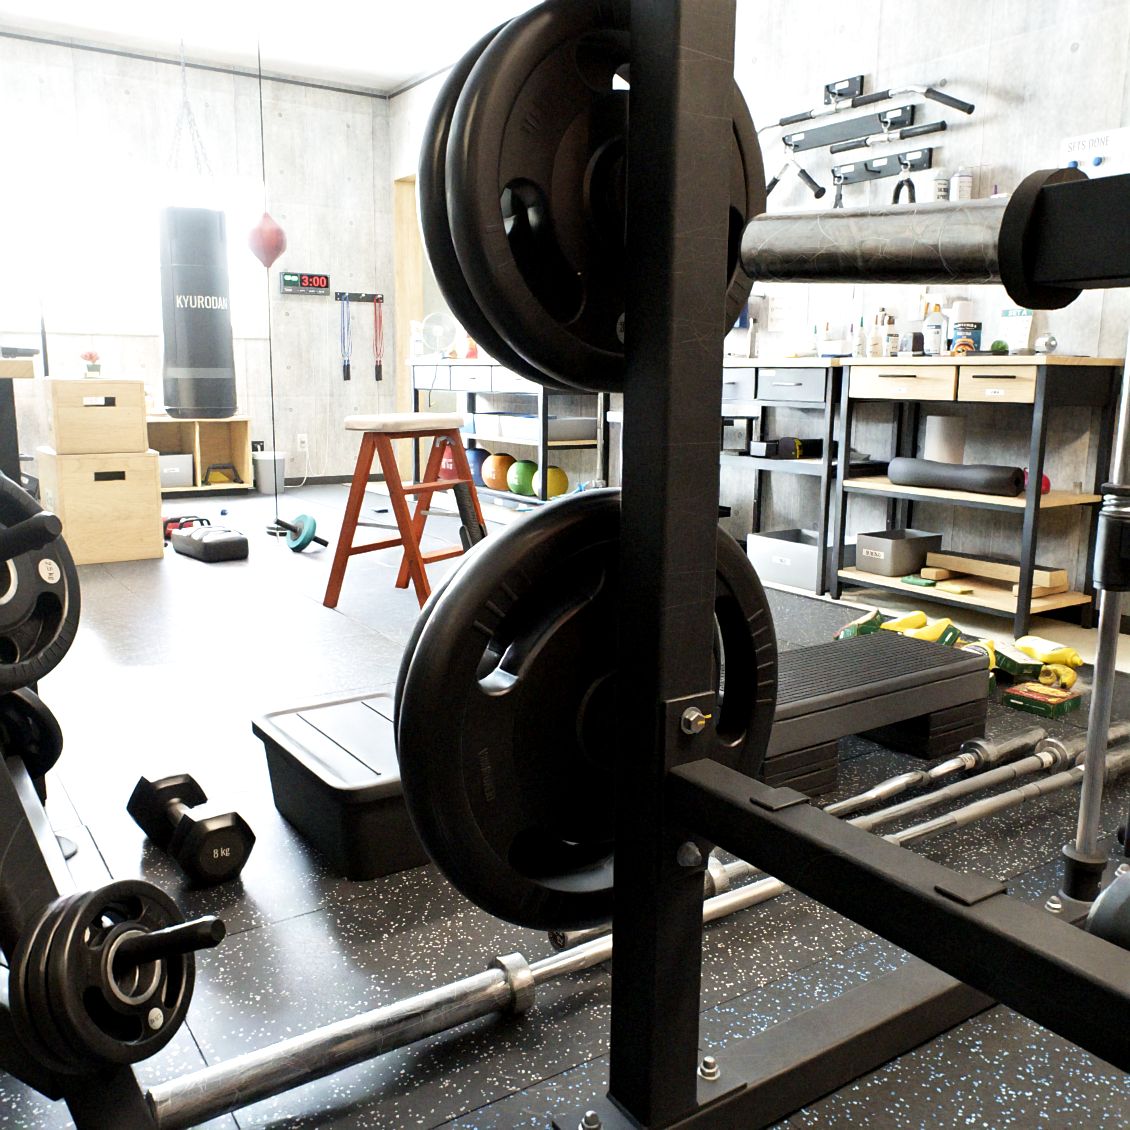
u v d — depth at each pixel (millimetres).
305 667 2810
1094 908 844
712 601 939
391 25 5840
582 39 918
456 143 850
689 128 845
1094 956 634
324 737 1794
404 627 3262
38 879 974
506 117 856
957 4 3553
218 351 5097
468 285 896
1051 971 634
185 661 2857
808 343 4242
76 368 6381
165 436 6725
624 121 923
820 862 786
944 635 2595
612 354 951
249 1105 1108
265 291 6992
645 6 852
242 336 6891
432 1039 1247
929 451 3460
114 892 952
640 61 864
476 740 936
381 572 4155
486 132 848
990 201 579
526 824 982
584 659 991
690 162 850
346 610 3487
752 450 4015
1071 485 3370
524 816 979
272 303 6980
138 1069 1189
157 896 997
